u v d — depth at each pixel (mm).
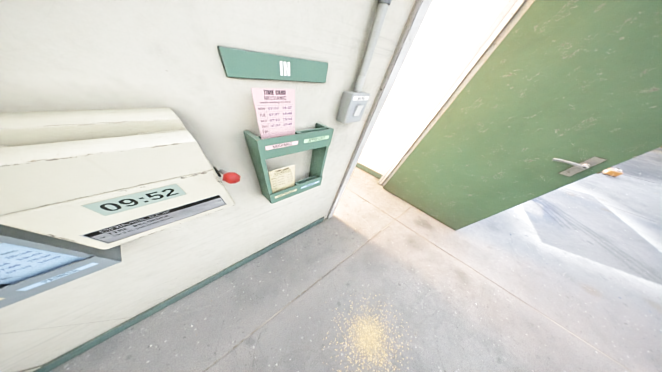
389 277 1066
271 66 300
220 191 308
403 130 1514
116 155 179
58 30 168
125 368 652
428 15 1030
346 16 316
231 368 684
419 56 1163
